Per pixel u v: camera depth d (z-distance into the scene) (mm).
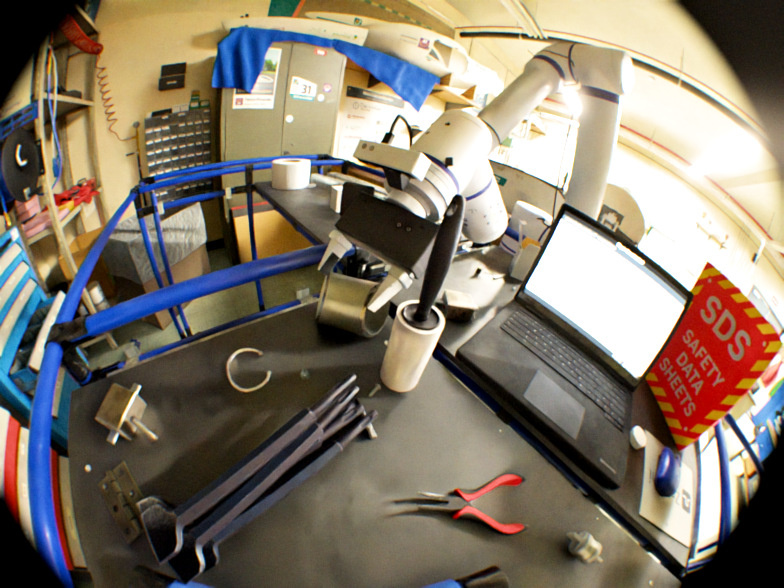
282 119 1412
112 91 660
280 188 866
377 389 282
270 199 790
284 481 170
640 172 2846
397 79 1656
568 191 546
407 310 249
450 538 156
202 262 1566
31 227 364
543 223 680
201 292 269
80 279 216
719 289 166
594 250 346
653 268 264
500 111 401
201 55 973
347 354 321
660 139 2041
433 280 208
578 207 528
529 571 116
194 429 196
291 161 898
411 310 250
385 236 307
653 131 2009
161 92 969
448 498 184
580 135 413
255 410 235
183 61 914
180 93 1083
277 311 384
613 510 159
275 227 1787
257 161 1076
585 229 353
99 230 1131
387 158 238
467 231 429
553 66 326
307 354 309
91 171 890
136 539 81
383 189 870
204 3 634
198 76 1085
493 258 652
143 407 186
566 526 149
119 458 133
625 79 218
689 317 245
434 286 212
